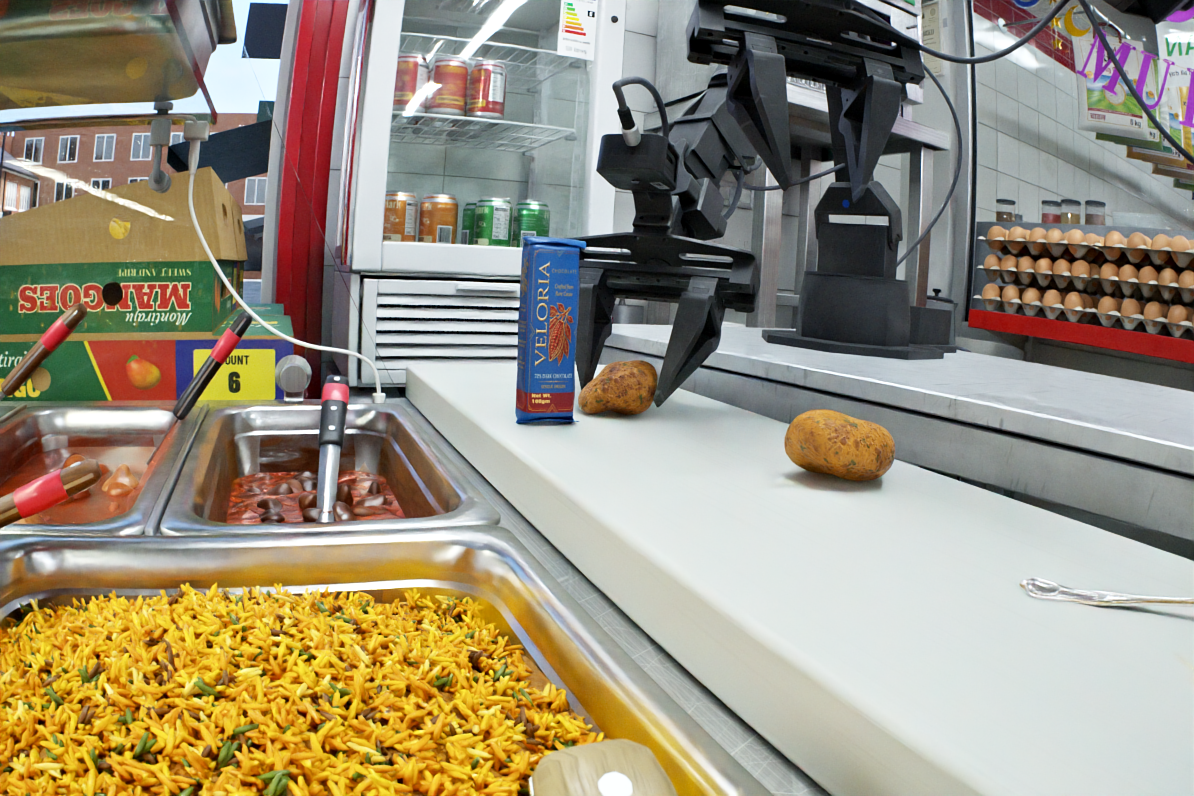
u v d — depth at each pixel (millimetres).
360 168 1050
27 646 185
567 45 1151
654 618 253
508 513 391
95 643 196
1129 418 405
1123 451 351
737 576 236
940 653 179
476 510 380
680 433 459
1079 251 1217
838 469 344
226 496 496
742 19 402
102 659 193
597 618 274
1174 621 182
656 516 296
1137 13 392
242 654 205
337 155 1412
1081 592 212
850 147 412
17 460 446
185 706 166
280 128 1559
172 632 210
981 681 162
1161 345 1033
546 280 442
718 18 388
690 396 608
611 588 285
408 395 688
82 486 254
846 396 549
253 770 149
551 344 449
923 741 140
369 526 342
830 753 166
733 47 413
